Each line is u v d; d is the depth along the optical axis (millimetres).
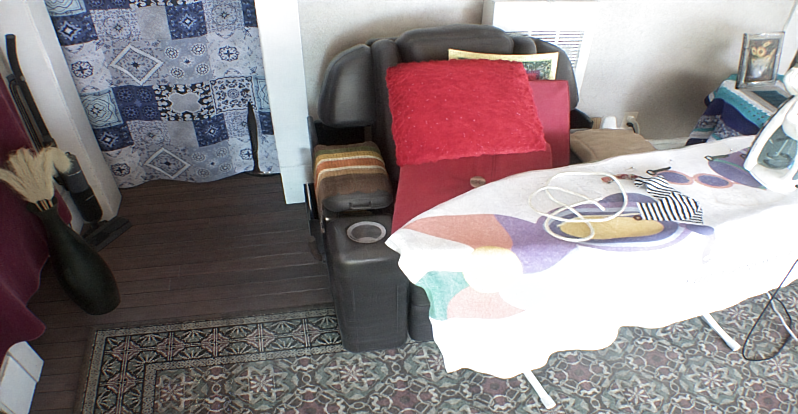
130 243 2509
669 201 1406
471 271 1269
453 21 2238
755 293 1702
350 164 1873
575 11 2153
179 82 2413
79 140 2301
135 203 2748
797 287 2338
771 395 1892
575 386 1942
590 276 1317
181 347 2044
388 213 1788
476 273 1274
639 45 2466
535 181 1489
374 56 1897
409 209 1598
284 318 2176
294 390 1913
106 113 2465
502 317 1392
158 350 2028
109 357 1990
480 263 1249
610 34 2400
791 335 2118
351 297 1736
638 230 1335
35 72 2027
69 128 2238
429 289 1301
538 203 1414
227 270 2387
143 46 2273
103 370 1941
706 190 1477
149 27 2219
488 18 2176
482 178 1646
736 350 2063
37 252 2036
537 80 1790
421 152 1591
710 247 1364
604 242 1285
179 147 2673
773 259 1555
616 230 1334
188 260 2430
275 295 2280
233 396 1883
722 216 1382
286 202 2757
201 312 2194
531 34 2208
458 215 1370
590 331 1508
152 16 2191
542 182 1487
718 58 2589
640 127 2836
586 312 1440
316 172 1907
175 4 2152
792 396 1885
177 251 2474
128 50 2282
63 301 2210
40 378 1901
